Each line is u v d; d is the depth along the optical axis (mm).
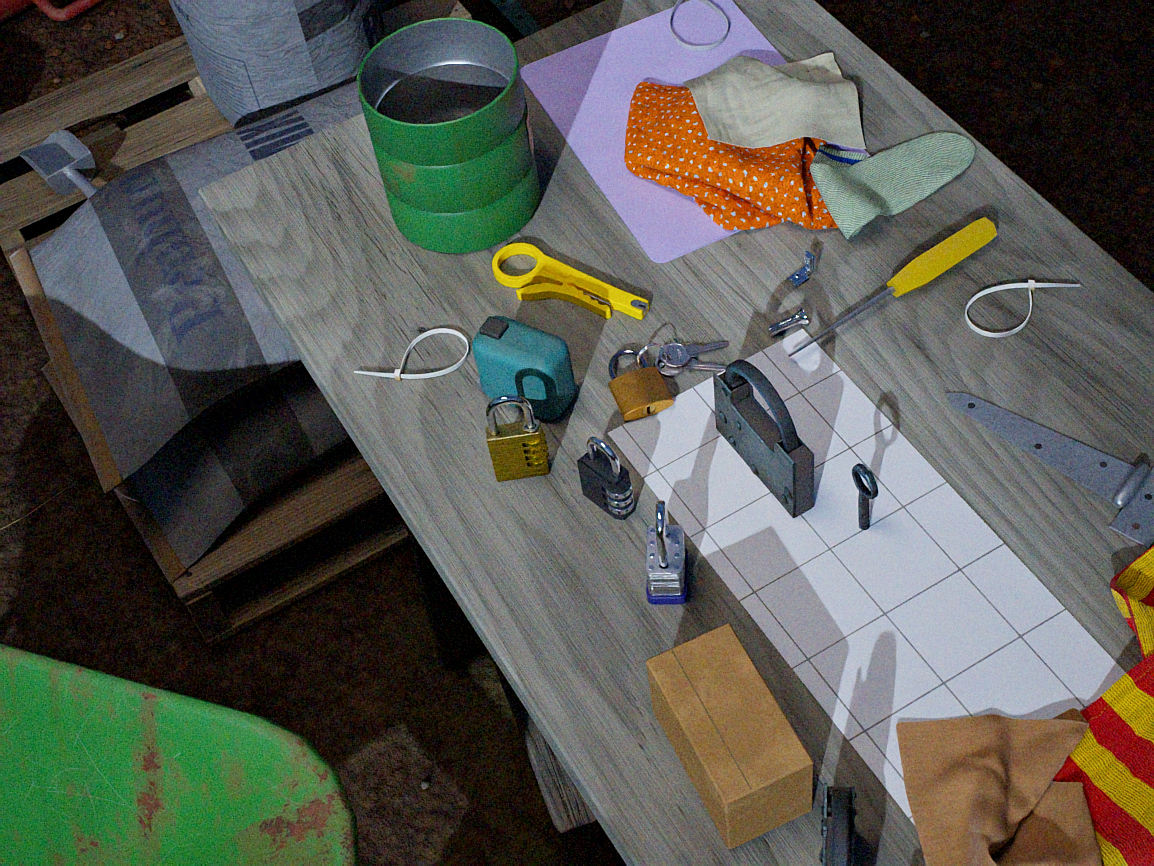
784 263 1333
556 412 1247
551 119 1469
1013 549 1146
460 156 1293
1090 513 1157
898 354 1263
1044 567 1135
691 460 1223
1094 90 2499
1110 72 2518
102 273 1999
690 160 1367
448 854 1868
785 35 1503
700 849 1039
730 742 1005
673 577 1125
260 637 2074
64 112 2554
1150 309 1262
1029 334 1260
